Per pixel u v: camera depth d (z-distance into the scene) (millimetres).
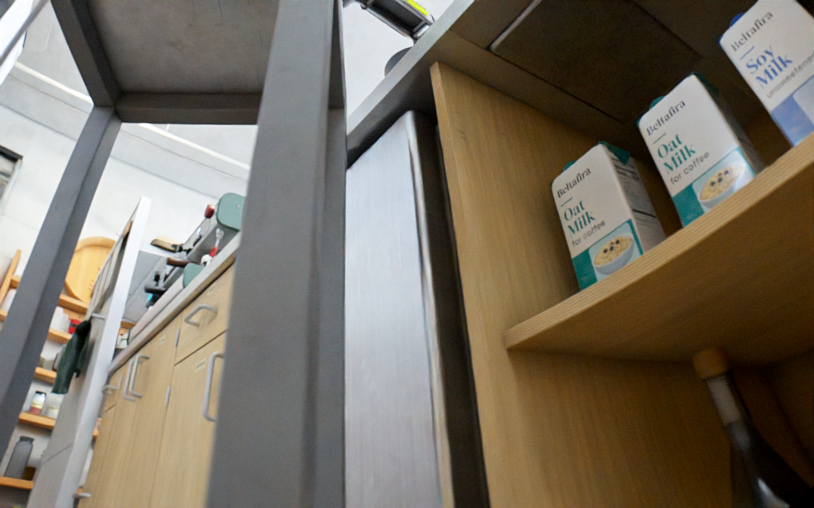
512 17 713
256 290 226
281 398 184
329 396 419
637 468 391
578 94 797
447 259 592
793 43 405
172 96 753
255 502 149
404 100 801
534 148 731
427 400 448
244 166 4582
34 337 452
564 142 796
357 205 768
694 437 458
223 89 758
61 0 618
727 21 724
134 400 1315
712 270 367
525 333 425
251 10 677
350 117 867
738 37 465
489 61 758
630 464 391
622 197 508
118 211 4649
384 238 665
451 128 652
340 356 453
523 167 679
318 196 280
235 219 1599
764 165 431
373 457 459
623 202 503
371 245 683
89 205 625
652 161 921
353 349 595
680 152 484
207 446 771
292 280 231
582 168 578
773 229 334
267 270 235
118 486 1093
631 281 364
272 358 199
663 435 438
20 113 4680
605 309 391
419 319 527
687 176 463
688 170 465
